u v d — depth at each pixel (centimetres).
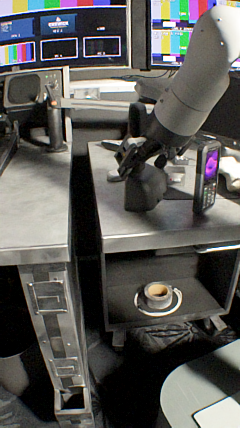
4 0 107.5
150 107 93.9
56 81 90.2
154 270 129.3
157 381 102.2
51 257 47.7
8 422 83.6
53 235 49.6
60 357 67.2
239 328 123.0
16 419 85.2
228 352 78.7
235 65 121.3
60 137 90.6
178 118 41.5
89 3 115.2
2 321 101.9
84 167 126.1
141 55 130.9
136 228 51.3
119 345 107.7
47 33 119.6
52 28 118.8
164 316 113.9
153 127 45.3
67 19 117.7
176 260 128.5
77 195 131.5
